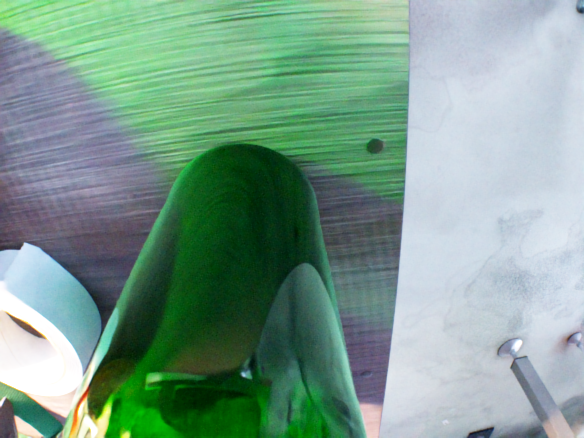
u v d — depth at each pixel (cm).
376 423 36.5
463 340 129.9
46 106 17.8
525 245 109.2
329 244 24.1
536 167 95.0
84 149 19.4
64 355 21.7
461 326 125.6
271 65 18.2
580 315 132.2
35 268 21.1
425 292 115.0
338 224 23.4
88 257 23.1
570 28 75.2
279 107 19.3
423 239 104.2
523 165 94.4
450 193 97.2
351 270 25.3
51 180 20.1
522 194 99.2
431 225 102.0
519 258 111.7
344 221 23.3
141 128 19.2
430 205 98.6
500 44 77.2
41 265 21.7
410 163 91.8
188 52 17.4
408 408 151.1
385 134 20.6
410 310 118.5
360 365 30.8
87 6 15.5
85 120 18.5
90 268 23.6
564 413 181.0
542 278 117.8
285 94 19.0
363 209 23.0
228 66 18.0
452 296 117.2
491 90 83.1
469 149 90.9
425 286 113.6
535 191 99.1
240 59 17.9
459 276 112.9
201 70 17.9
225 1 16.3
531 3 72.1
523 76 81.5
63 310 21.5
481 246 107.5
